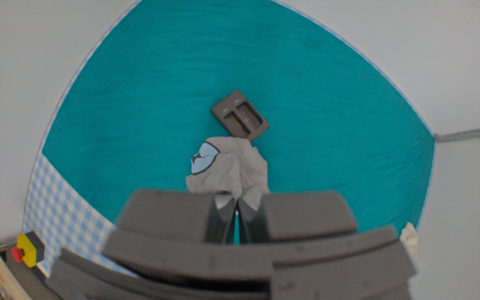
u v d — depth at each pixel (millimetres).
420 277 208
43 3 112
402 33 205
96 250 247
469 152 196
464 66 124
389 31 226
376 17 221
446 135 289
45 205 243
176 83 289
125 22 297
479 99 126
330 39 327
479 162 155
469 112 173
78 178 258
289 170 288
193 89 290
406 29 190
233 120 282
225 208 93
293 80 305
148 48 293
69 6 165
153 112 282
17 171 200
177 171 275
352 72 321
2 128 141
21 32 106
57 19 160
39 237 230
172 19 304
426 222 281
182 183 274
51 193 248
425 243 251
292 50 313
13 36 95
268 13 321
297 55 313
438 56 170
